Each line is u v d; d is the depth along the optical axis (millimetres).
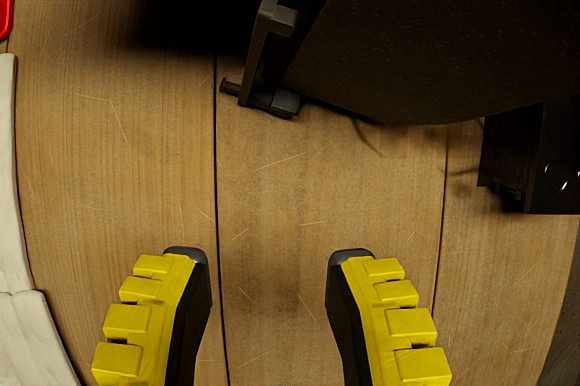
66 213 254
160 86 253
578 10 80
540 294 320
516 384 335
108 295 266
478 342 317
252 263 278
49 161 247
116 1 240
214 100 263
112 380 73
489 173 281
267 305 284
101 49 243
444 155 287
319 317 291
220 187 268
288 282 283
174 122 258
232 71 258
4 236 235
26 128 241
